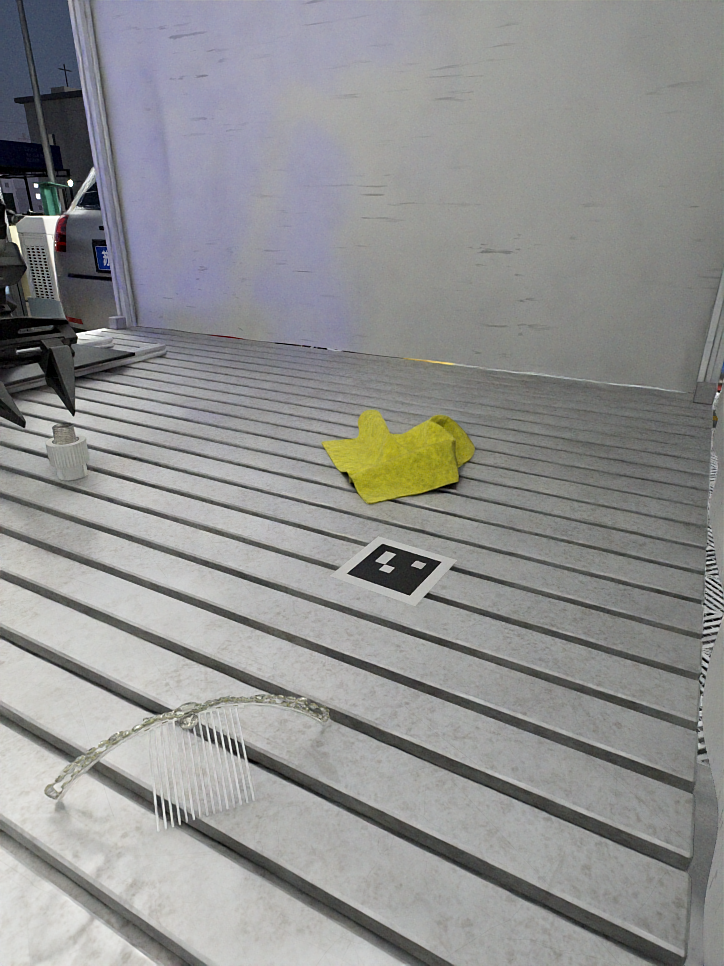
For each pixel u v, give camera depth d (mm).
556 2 873
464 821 284
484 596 451
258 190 1208
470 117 978
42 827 280
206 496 606
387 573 478
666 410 880
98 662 383
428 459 626
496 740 328
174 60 1195
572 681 372
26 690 360
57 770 309
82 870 262
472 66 951
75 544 517
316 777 307
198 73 1182
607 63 867
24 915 245
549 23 885
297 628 415
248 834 278
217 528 546
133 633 423
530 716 344
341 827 281
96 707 348
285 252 1232
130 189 1361
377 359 1174
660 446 744
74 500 596
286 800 294
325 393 952
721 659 324
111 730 333
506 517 568
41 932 239
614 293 971
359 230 1136
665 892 255
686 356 956
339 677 371
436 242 1079
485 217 1021
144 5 1181
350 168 1103
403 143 1043
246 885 257
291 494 611
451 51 958
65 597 450
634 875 261
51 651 395
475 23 928
